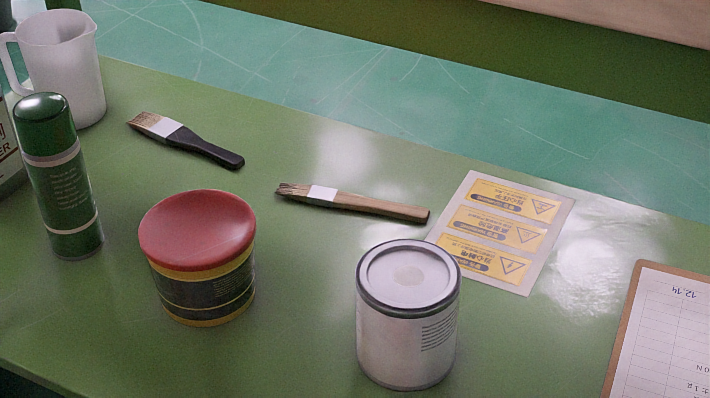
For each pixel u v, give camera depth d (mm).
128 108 1391
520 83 1836
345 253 1133
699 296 1061
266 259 1127
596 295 1070
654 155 1644
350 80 1854
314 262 1122
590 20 431
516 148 1667
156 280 1018
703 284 1076
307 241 1152
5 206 1215
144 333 1036
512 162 1635
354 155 1289
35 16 1317
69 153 1040
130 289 1091
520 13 466
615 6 421
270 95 1816
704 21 405
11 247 1152
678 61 442
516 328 1033
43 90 1302
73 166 1052
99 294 1085
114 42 1990
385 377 960
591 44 458
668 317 1037
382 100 1796
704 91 445
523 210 1190
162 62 1922
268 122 1356
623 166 1621
